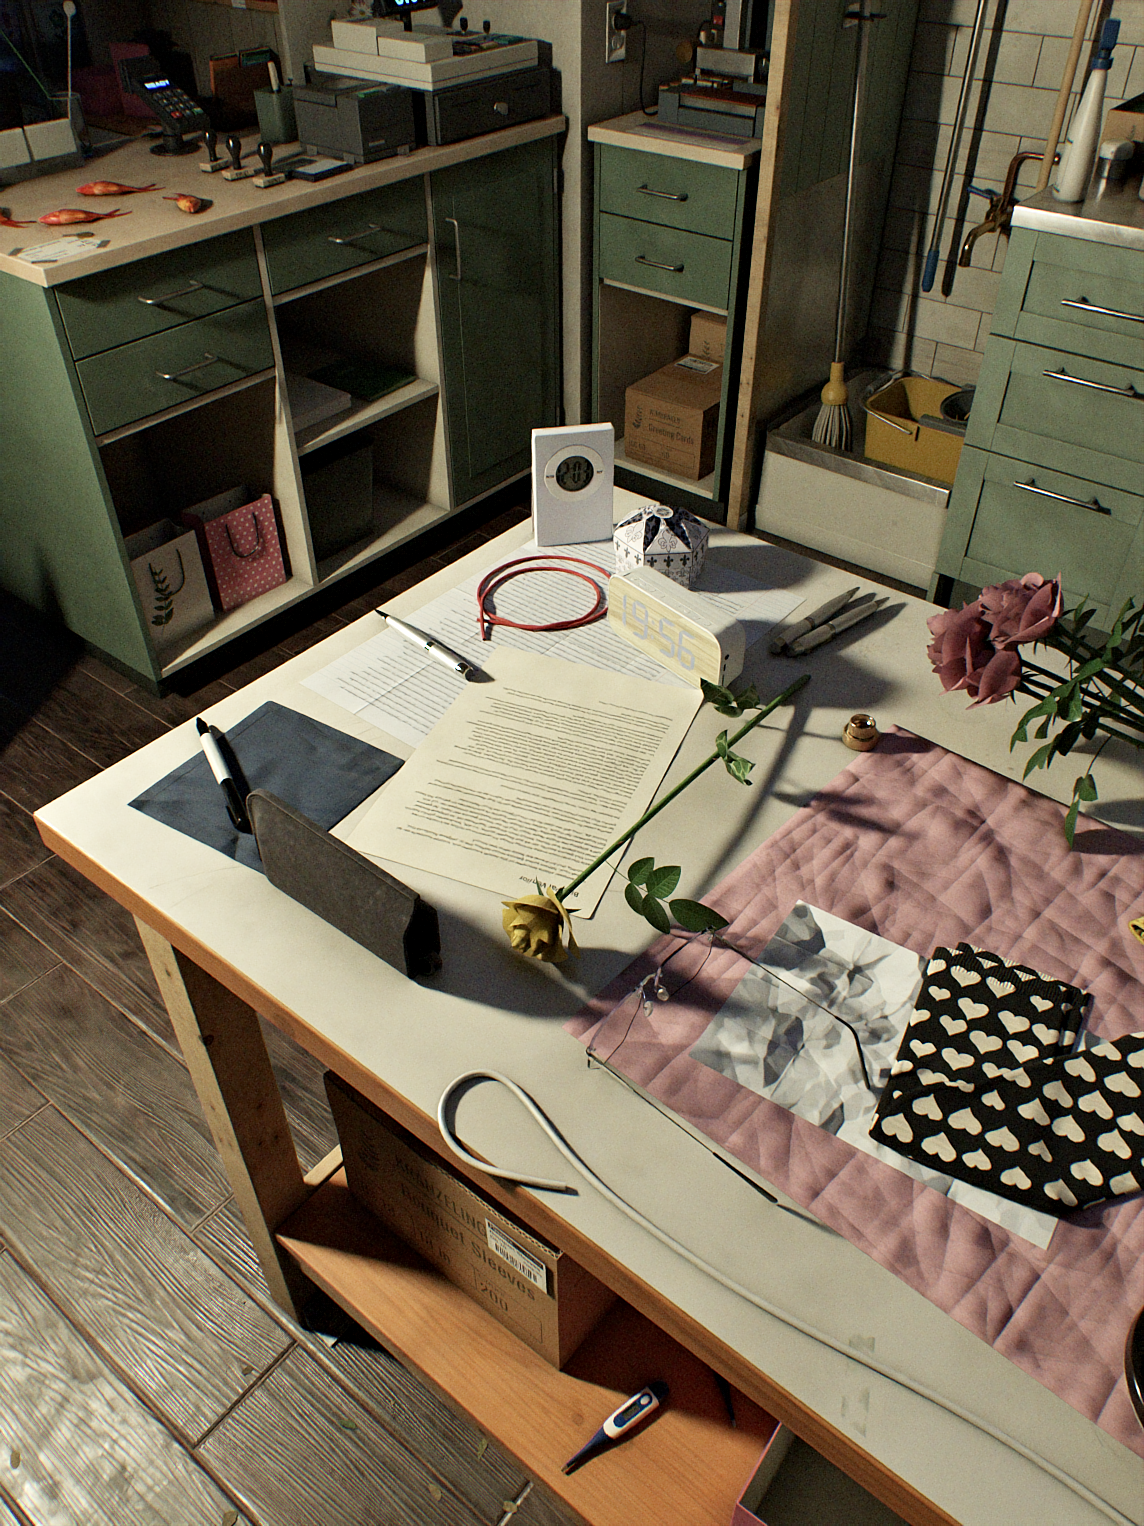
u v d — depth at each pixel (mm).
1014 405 2380
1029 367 2314
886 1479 595
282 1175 1315
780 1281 664
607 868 910
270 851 860
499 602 1198
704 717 1054
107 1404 1440
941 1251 676
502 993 819
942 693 990
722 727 1043
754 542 1288
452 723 1047
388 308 2701
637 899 858
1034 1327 643
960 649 948
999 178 2768
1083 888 892
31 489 2329
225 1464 1389
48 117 3430
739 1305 654
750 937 857
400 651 1133
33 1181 1667
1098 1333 641
